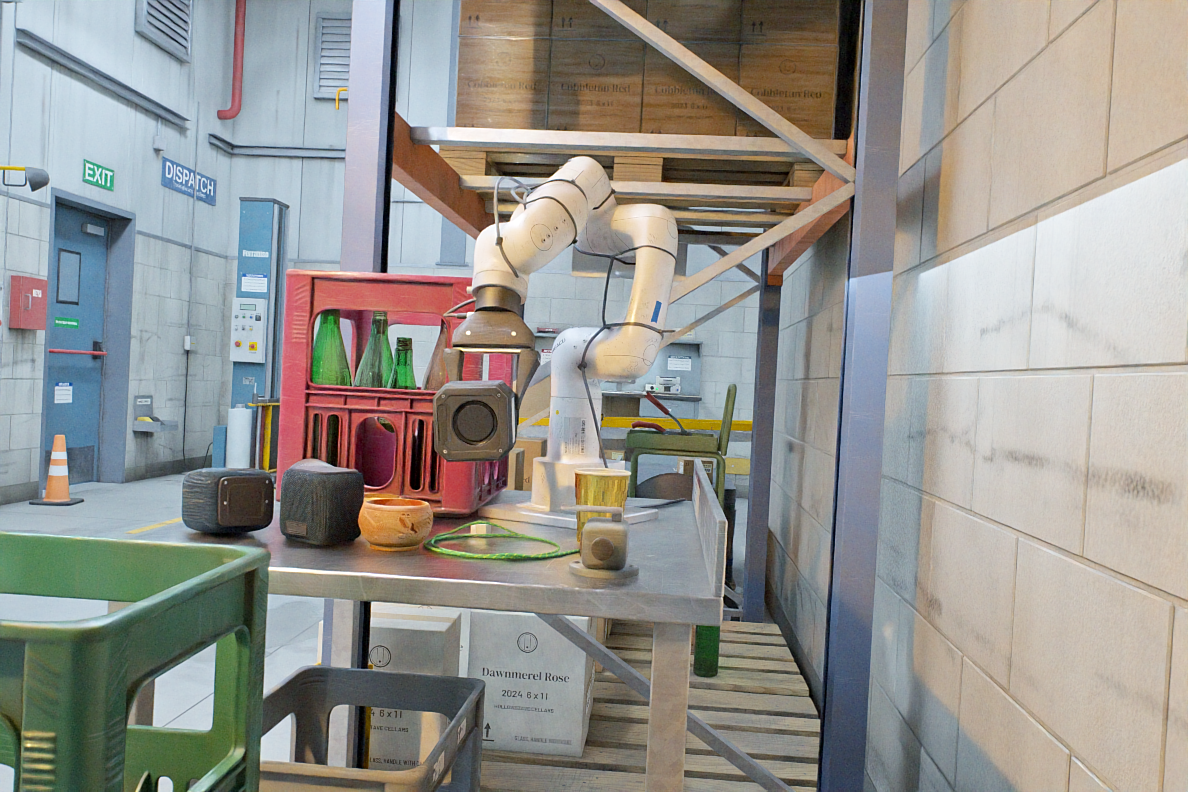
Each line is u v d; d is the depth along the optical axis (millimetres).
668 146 2163
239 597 850
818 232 2714
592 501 1306
